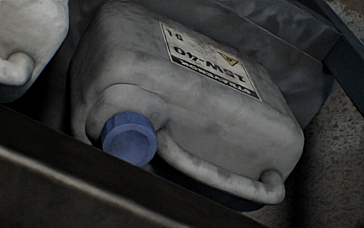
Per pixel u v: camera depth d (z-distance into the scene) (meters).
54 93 0.951
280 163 0.822
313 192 1.372
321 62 0.984
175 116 0.772
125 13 0.855
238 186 0.755
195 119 0.777
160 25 0.870
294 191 1.365
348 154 1.339
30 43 0.710
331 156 1.336
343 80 0.918
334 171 1.354
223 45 0.925
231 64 0.882
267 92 0.865
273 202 0.780
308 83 0.996
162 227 0.249
